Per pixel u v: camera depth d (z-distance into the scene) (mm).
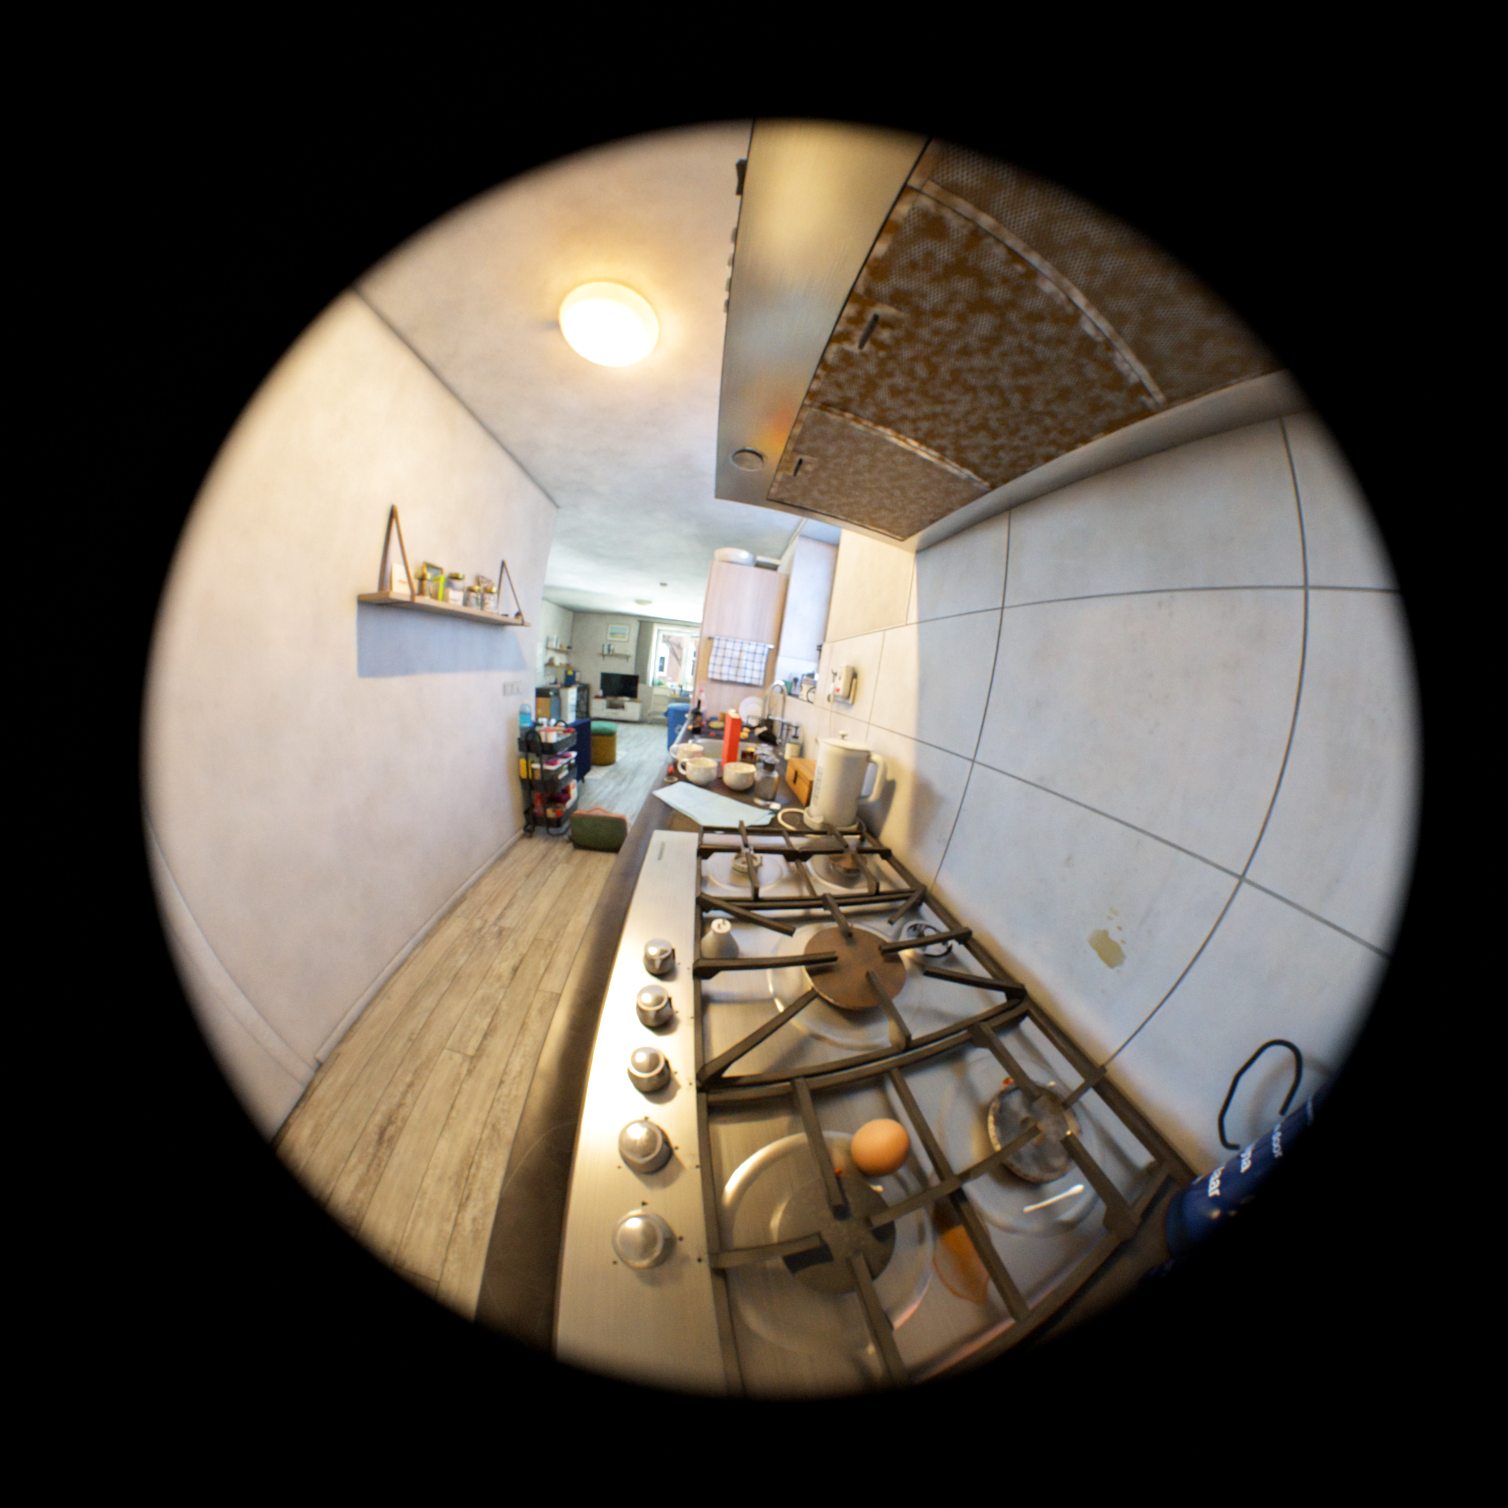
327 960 360
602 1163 108
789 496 515
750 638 2194
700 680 2199
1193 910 147
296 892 311
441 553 806
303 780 377
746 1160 134
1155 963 168
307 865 367
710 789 926
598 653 6119
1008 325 102
